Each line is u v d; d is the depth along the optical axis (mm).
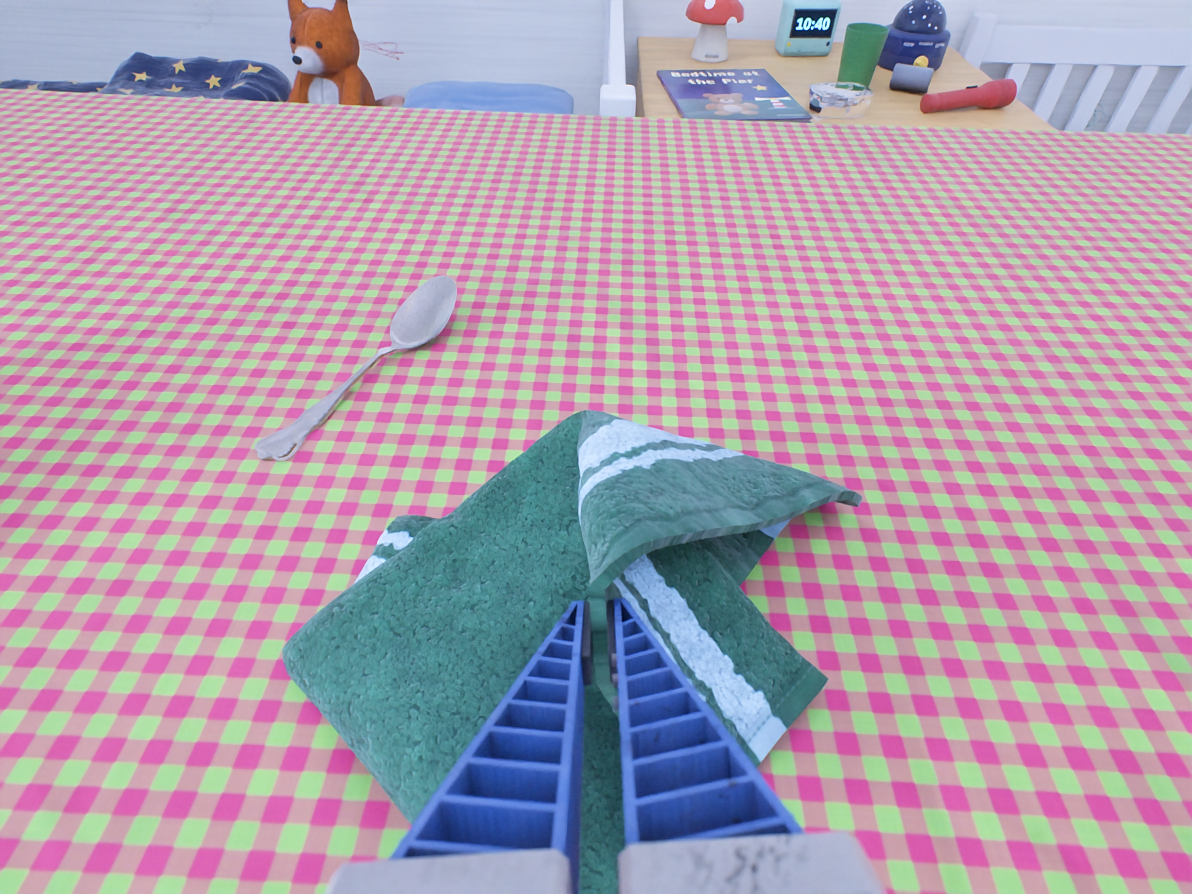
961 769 213
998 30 1505
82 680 228
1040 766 214
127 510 281
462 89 1332
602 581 175
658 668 151
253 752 212
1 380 338
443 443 313
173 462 301
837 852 82
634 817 95
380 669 205
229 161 535
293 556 266
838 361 364
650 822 99
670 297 407
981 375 358
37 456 302
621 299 404
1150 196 521
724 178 533
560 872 83
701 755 111
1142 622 253
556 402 335
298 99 1433
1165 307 409
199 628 243
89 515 279
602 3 1533
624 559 179
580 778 127
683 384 348
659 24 1557
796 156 567
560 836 93
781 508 242
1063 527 284
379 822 199
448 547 235
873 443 319
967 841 199
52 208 471
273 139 569
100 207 474
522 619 220
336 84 1410
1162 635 249
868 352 371
